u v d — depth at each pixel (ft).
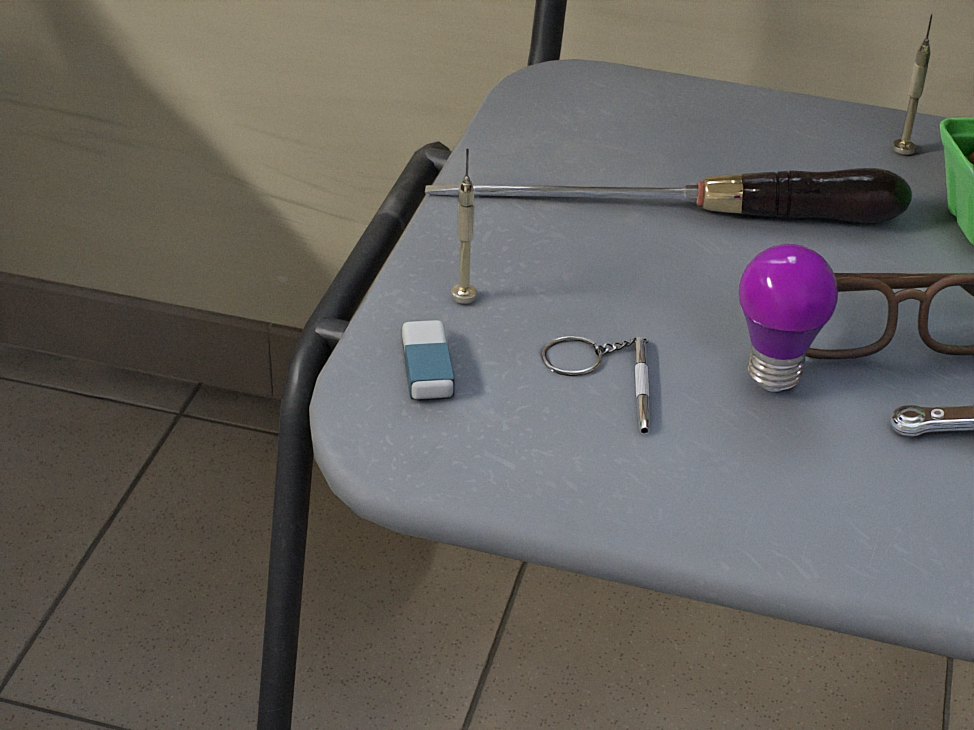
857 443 2.538
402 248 2.904
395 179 4.346
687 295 2.827
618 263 2.892
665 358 2.688
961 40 3.721
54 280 4.875
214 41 4.239
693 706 4.019
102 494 4.536
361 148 4.316
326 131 4.313
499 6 3.971
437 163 3.300
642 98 3.340
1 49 4.429
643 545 2.422
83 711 3.953
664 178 3.114
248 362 4.826
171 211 4.606
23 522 4.443
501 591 4.298
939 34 3.727
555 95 3.339
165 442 4.713
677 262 2.902
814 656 4.156
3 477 4.577
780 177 2.967
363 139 4.298
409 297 2.792
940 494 2.453
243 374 4.860
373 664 4.093
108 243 4.736
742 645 4.177
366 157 4.329
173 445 4.703
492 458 2.523
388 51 4.124
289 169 4.416
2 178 4.695
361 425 2.564
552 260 2.891
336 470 2.531
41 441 4.698
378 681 4.051
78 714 3.947
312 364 2.826
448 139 4.230
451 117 4.189
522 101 3.315
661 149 3.193
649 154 3.178
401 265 2.864
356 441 2.547
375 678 4.058
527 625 4.209
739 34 3.853
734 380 2.649
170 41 4.274
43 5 4.310
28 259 4.853
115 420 4.778
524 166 3.126
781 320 2.473
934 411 2.549
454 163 3.126
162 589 4.269
